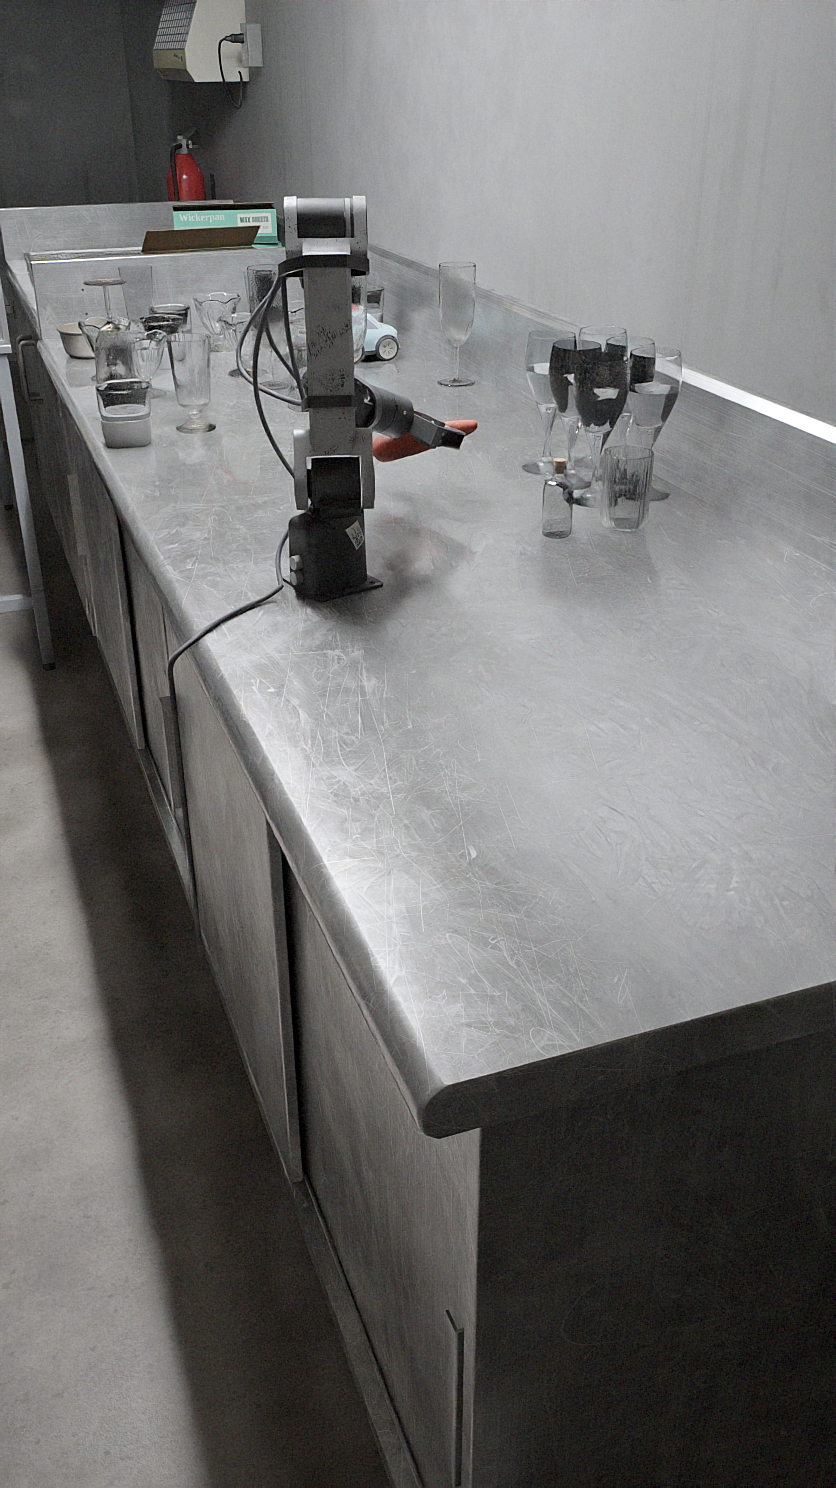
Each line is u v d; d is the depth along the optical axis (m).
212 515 1.743
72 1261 1.752
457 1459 1.046
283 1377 1.597
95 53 5.756
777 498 1.625
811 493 1.557
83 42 5.720
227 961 1.870
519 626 1.402
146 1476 1.486
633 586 1.505
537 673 1.295
